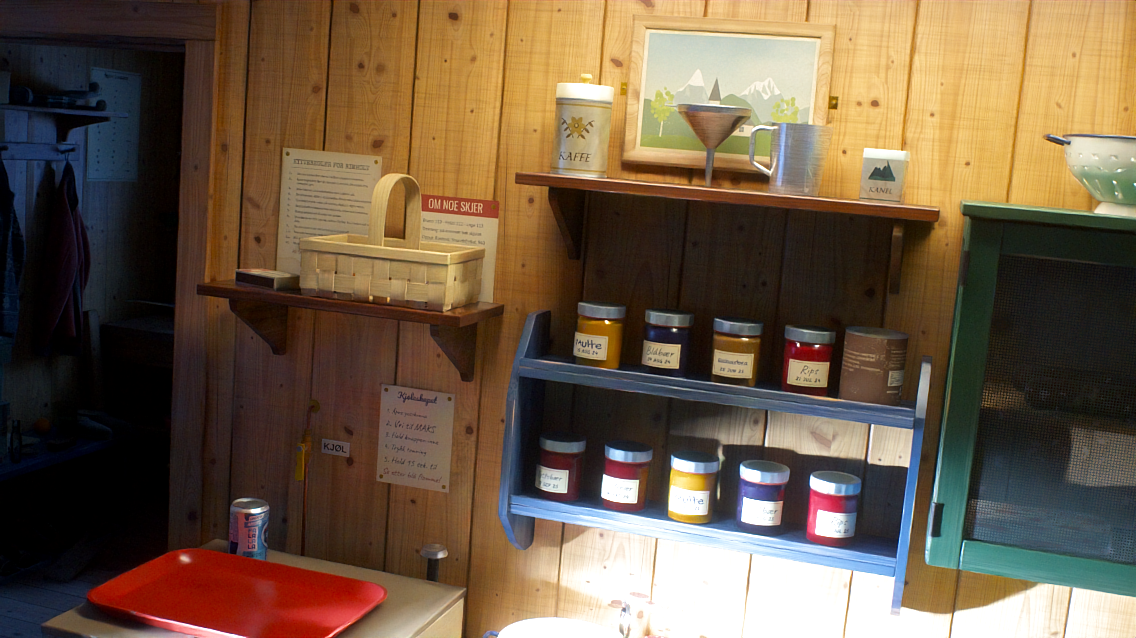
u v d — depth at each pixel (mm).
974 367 1691
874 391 1931
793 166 1919
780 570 2143
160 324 5670
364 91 2277
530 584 2289
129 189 5648
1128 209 1707
